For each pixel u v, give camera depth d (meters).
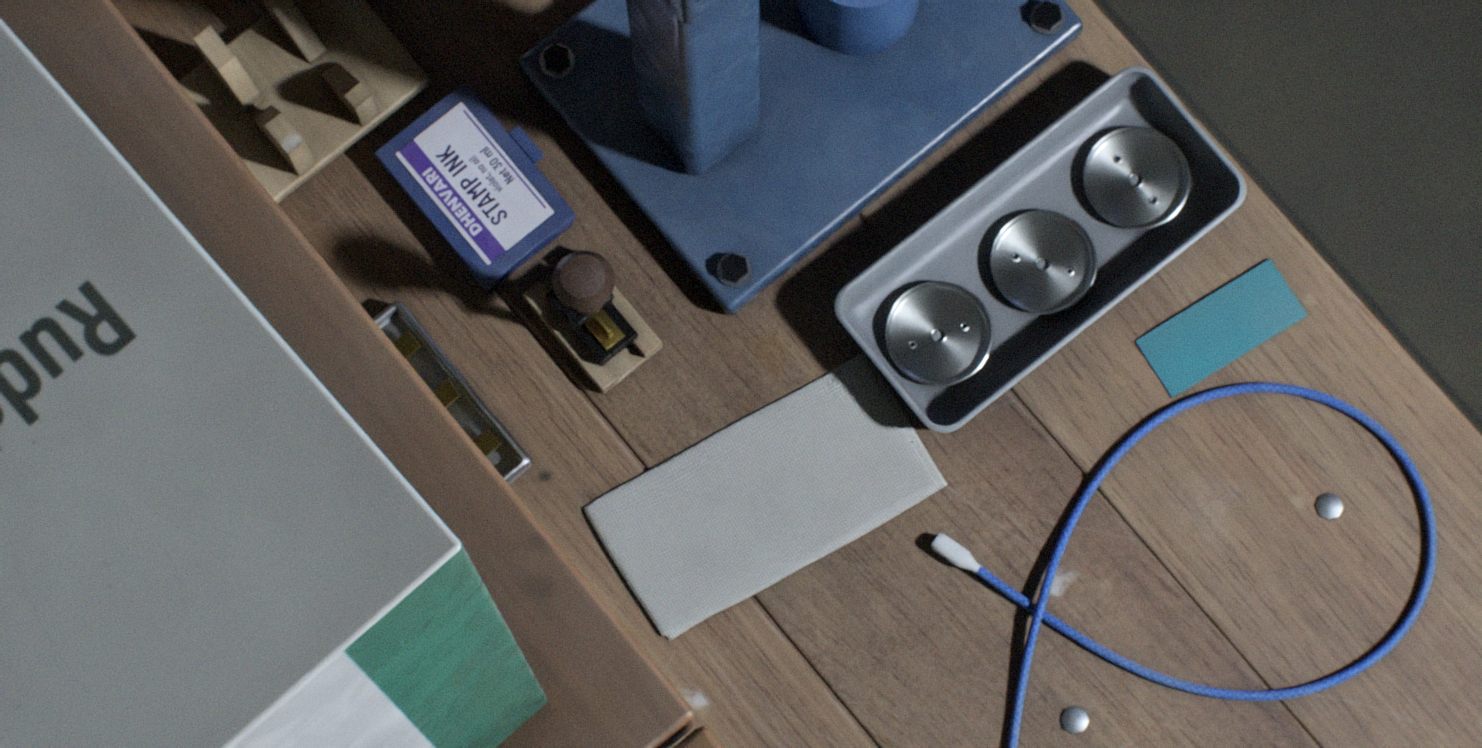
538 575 0.695
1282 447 1.513
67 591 0.493
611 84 1.537
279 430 0.498
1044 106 1.549
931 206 1.539
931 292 1.524
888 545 1.505
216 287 0.503
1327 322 1.525
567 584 0.694
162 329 0.502
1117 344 1.524
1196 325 1.524
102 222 0.505
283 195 1.538
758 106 1.493
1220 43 2.412
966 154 1.545
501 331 1.529
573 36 1.543
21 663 0.491
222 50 1.515
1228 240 1.534
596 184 1.544
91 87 0.719
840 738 1.486
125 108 0.718
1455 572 1.499
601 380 1.513
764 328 1.528
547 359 1.526
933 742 1.485
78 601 0.493
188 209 0.713
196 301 0.502
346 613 0.492
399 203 1.543
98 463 0.497
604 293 1.443
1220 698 1.488
